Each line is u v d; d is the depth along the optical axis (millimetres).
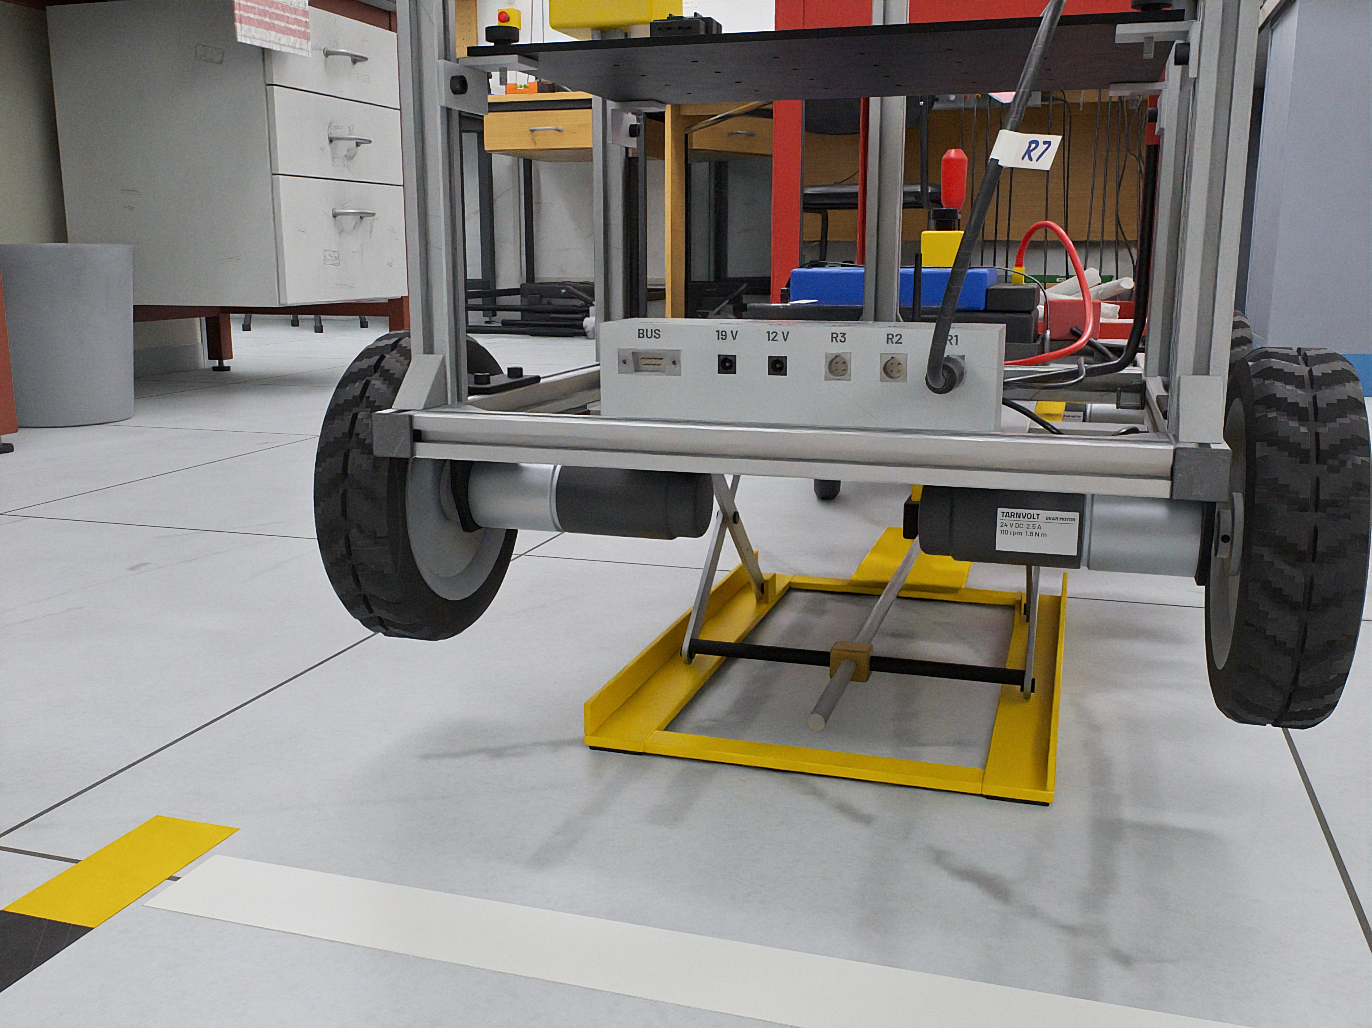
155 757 692
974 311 925
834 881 556
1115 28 514
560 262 4690
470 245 4785
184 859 575
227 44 2219
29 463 1643
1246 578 506
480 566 724
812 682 811
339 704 772
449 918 524
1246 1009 462
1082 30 518
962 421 559
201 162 2281
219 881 555
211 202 2291
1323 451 497
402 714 756
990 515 588
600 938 509
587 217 4624
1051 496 584
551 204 4656
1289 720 539
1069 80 672
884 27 528
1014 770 652
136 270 2368
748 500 1399
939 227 1127
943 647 882
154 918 525
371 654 868
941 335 468
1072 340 1028
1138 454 478
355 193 2477
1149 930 516
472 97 597
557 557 1141
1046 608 946
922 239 1123
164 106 2282
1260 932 514
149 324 2765
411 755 694
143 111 2297
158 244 2342
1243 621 510
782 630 922
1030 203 4068
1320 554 491
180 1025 453
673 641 835
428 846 589
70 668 839
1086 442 484
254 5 2074
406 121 579
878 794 645
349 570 633
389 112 2577
